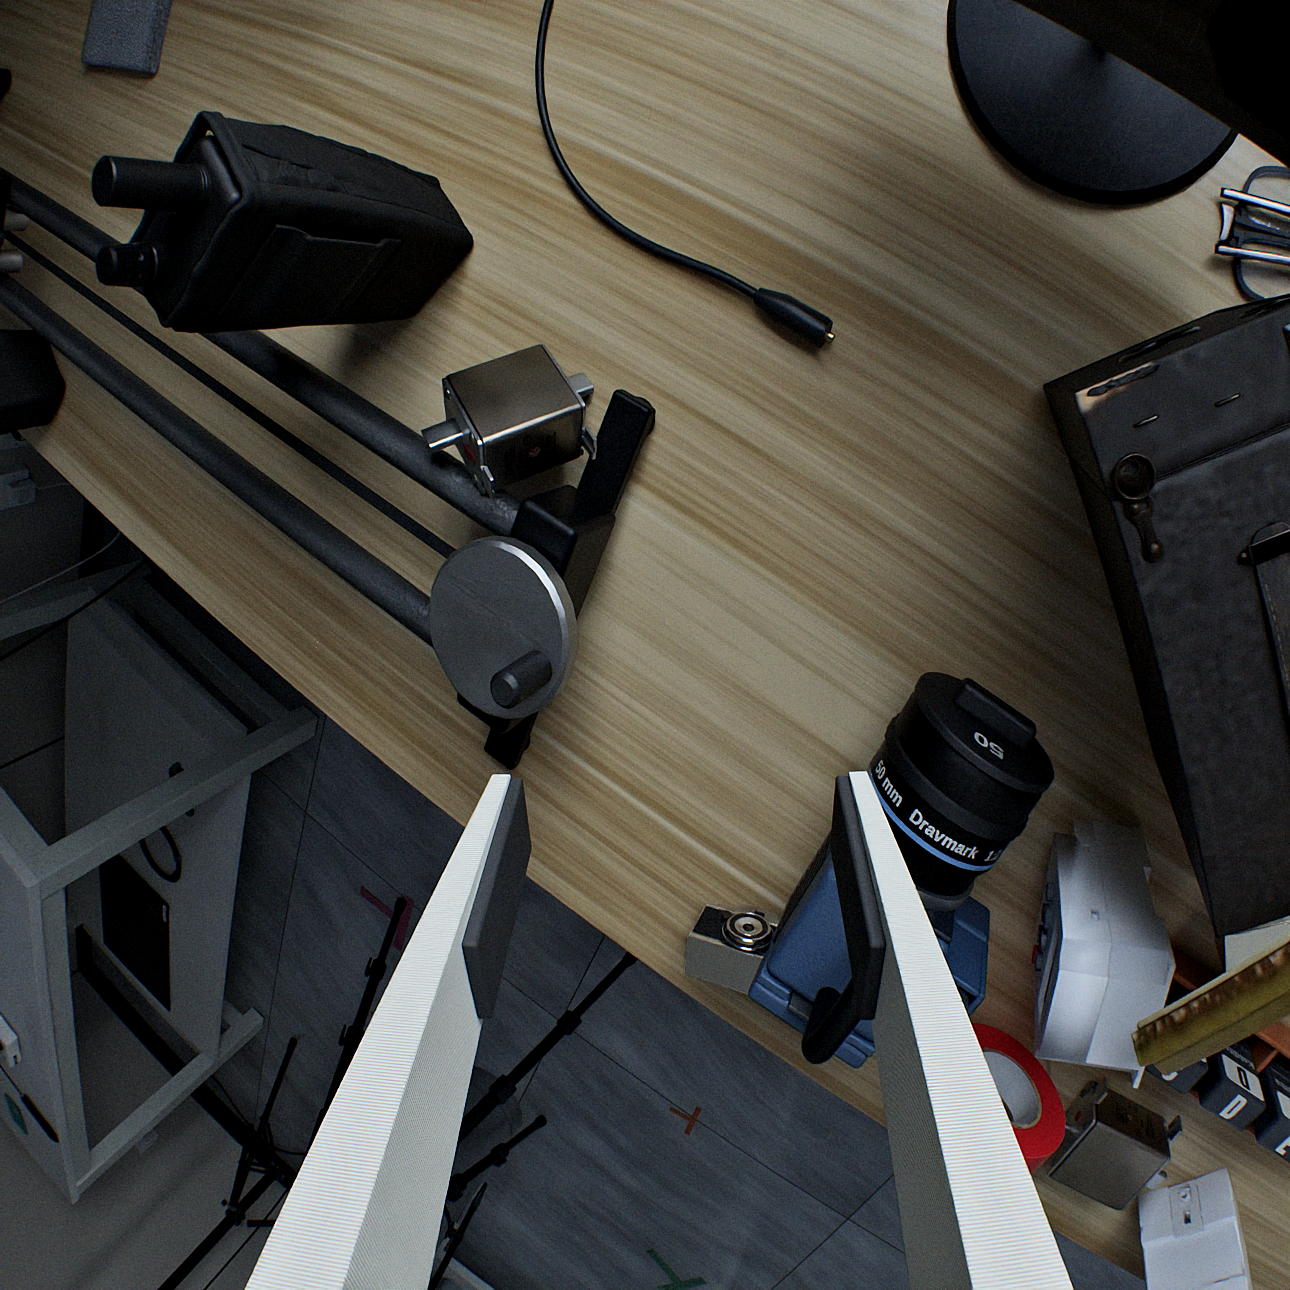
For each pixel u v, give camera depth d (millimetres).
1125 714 337
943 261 317
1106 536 252
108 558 1954
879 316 333
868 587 366
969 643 356
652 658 414
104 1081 2343
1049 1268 56
